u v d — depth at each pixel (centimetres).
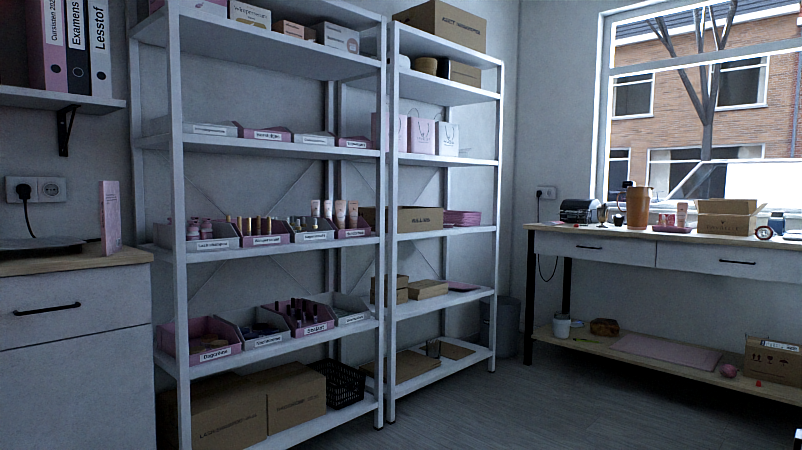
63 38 133.2
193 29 153.9
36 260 121.7
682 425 223.2
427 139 246.2
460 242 319.5
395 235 213.9
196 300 191.4
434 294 256.9
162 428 172.8
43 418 121.3
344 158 218.6
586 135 322.8
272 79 209.0
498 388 262.0
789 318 252.5
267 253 167.4
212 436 164.2
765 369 227.0
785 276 205.2
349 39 201.9
